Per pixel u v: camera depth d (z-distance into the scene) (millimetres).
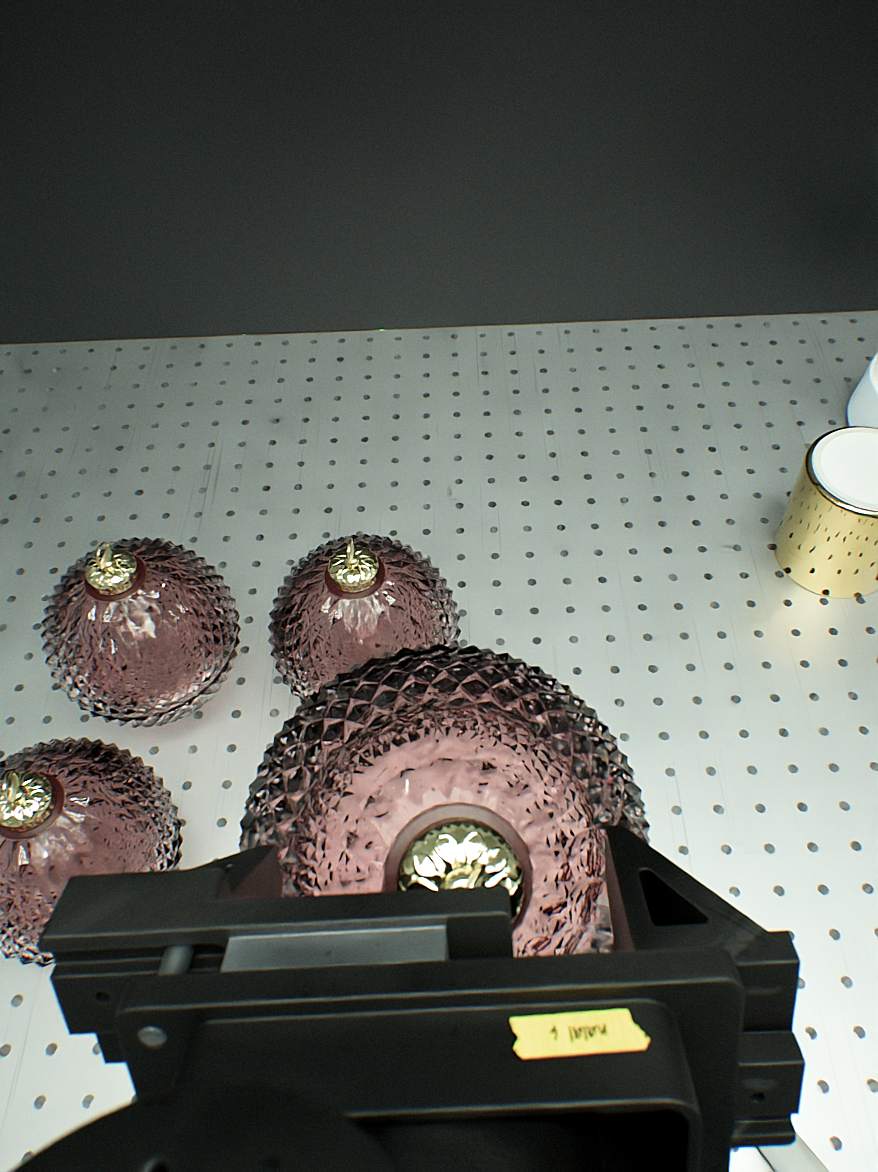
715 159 733
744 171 741
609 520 715
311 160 729
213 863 218
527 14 648
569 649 648
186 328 854
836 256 803
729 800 579
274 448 774
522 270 810
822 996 510
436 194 753
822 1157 467
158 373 834
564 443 765
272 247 789
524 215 769
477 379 814
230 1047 156
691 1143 146
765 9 647
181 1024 161
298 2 640
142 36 656
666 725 611
